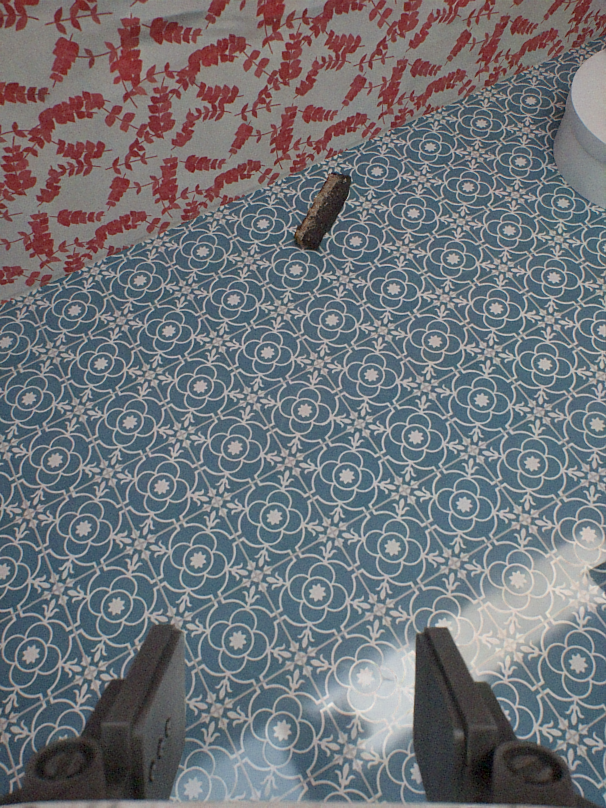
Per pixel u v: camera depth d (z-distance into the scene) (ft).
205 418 2.164
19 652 1.849
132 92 1.987
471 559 1.923
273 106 2.315
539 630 1.827
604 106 2.380
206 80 2.087
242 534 1.981
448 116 2.775
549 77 2.865
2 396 2.229
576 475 2.029
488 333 2.276
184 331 2.324
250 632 1.851
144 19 1.825
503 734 0.384
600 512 1.974
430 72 2.589
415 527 1.972
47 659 1.837
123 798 0.338
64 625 1.878
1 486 2.079
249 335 2.307
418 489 2.027
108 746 0.351
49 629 1.874
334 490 2.035
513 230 2.481
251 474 2.068
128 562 1.954
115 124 2.045
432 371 2.215
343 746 1.713
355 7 2.157
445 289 2.368
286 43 2.131
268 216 2.556
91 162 2.112
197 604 1.892
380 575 1.911
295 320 2.329
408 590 1.889
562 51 2.918
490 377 2.197
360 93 2.484
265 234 2.515
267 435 2.128
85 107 1.947
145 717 0.362
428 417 2.137
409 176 2.626
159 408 2.187
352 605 1.875
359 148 2.707
